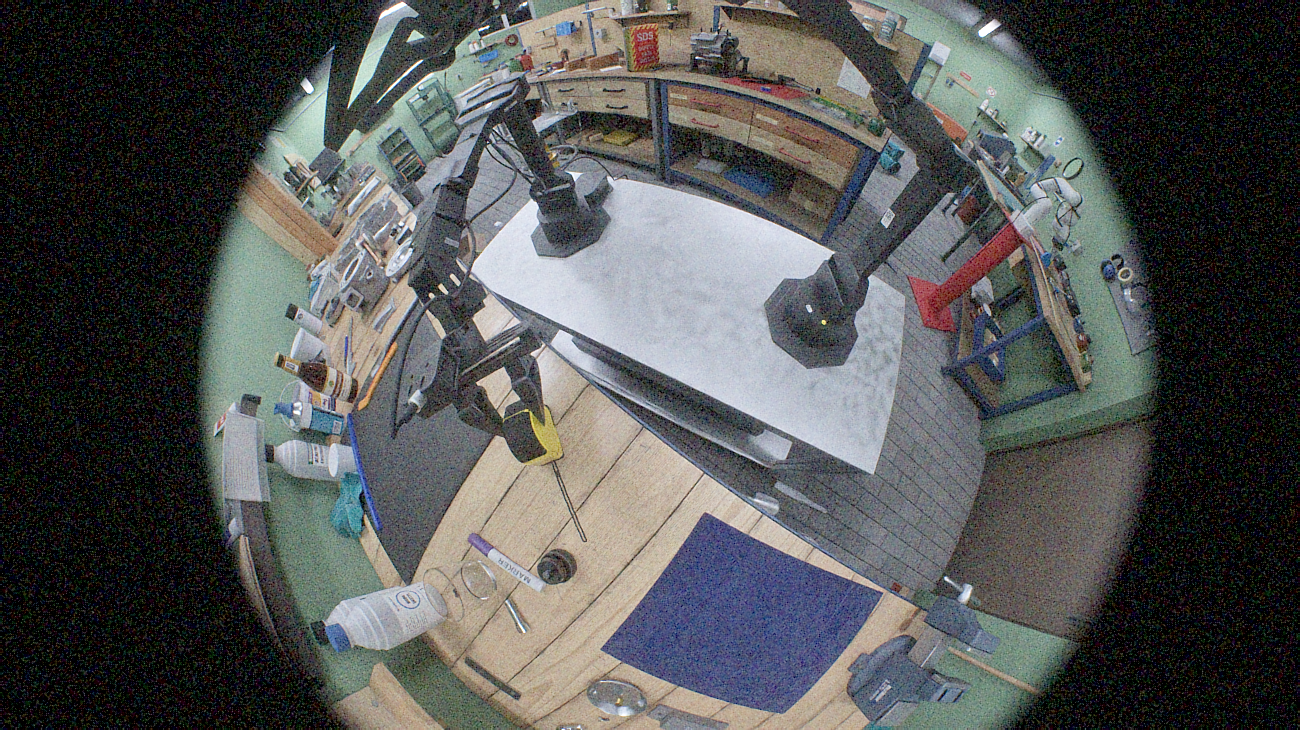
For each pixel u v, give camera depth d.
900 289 1.454
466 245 1.341
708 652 0.262
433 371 0.145
